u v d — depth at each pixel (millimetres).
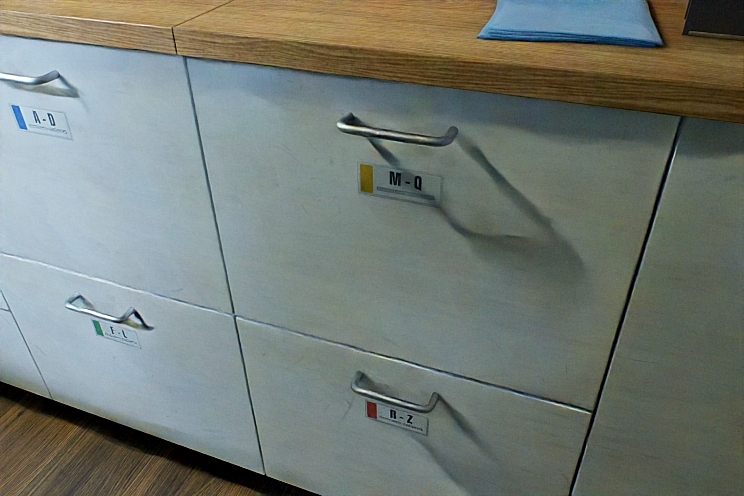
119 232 870
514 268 655
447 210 646
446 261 683
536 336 695
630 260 599
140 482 1210
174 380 1037
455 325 732
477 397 786
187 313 918
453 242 665
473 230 647
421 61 555
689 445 701
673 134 519
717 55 535
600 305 641
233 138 699
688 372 646
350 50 575
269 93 647
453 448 862
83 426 1325
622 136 536
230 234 788
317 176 684
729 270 567
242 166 717
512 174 595
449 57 544
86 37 683
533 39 577
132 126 747
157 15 674
